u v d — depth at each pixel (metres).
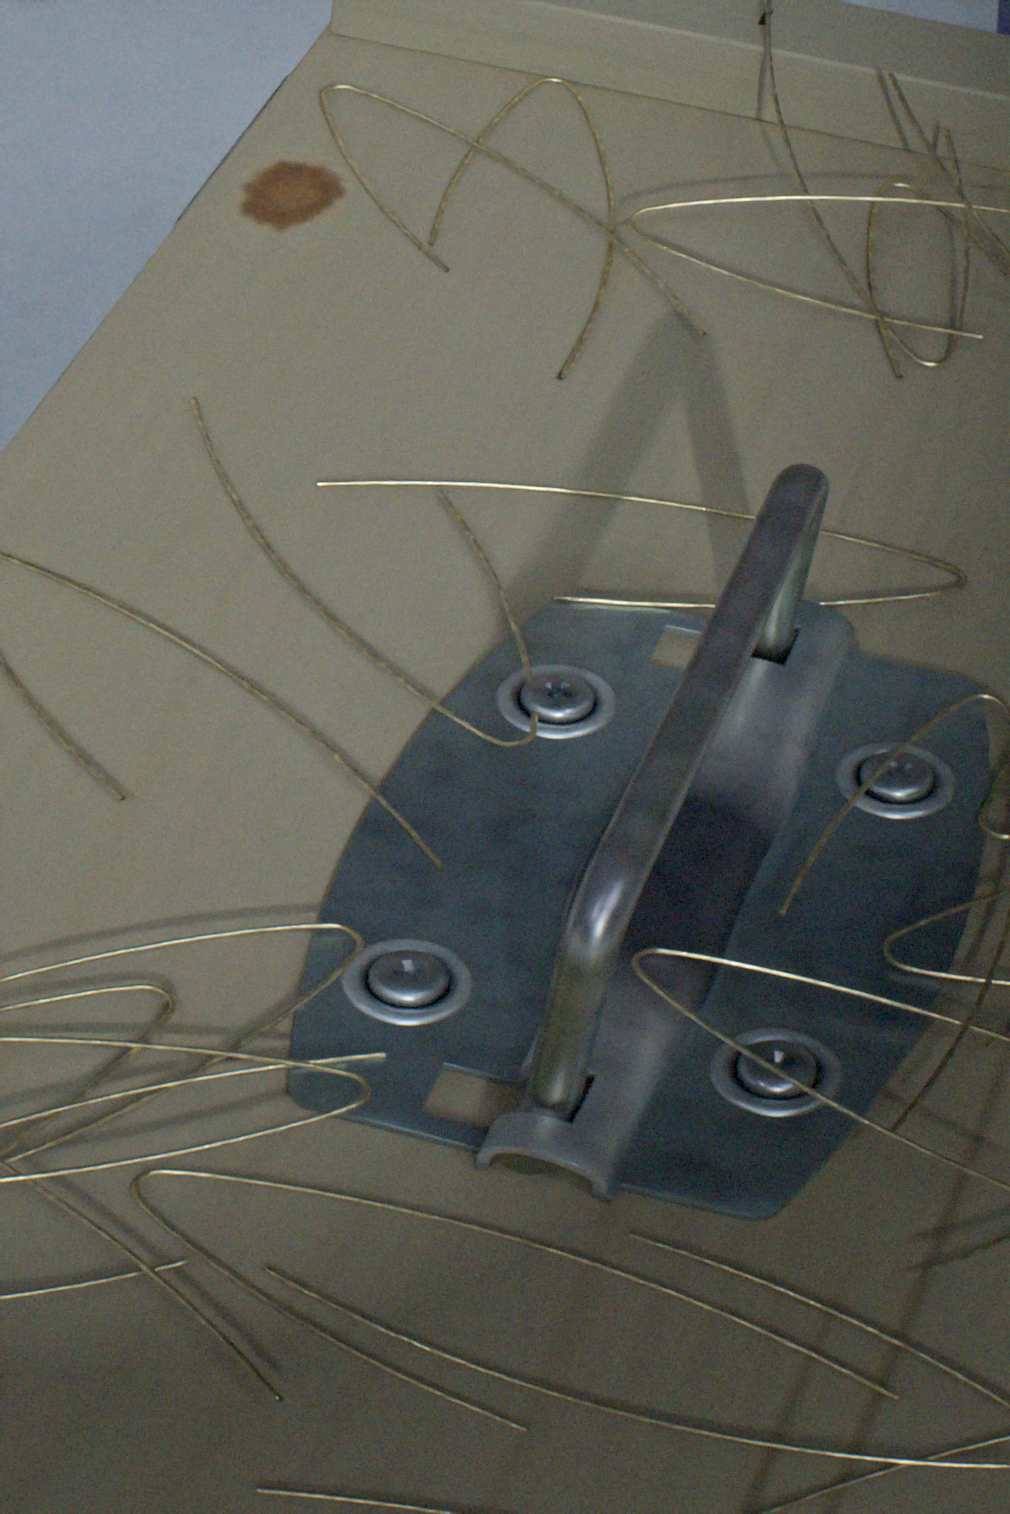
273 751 0.430
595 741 0.429
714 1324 0.355
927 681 0.438
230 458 0.477
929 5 1.080
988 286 0.510
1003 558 0.459
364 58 0.560
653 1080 0.380
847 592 0.454
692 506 0.468
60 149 1.009
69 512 0.467
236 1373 0.351
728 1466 0.340
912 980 0.395
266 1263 0.363
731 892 0.401
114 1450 0.343
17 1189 0.372
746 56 0.538
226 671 0.440
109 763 0.428
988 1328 0.354
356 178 0.532
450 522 0.466
